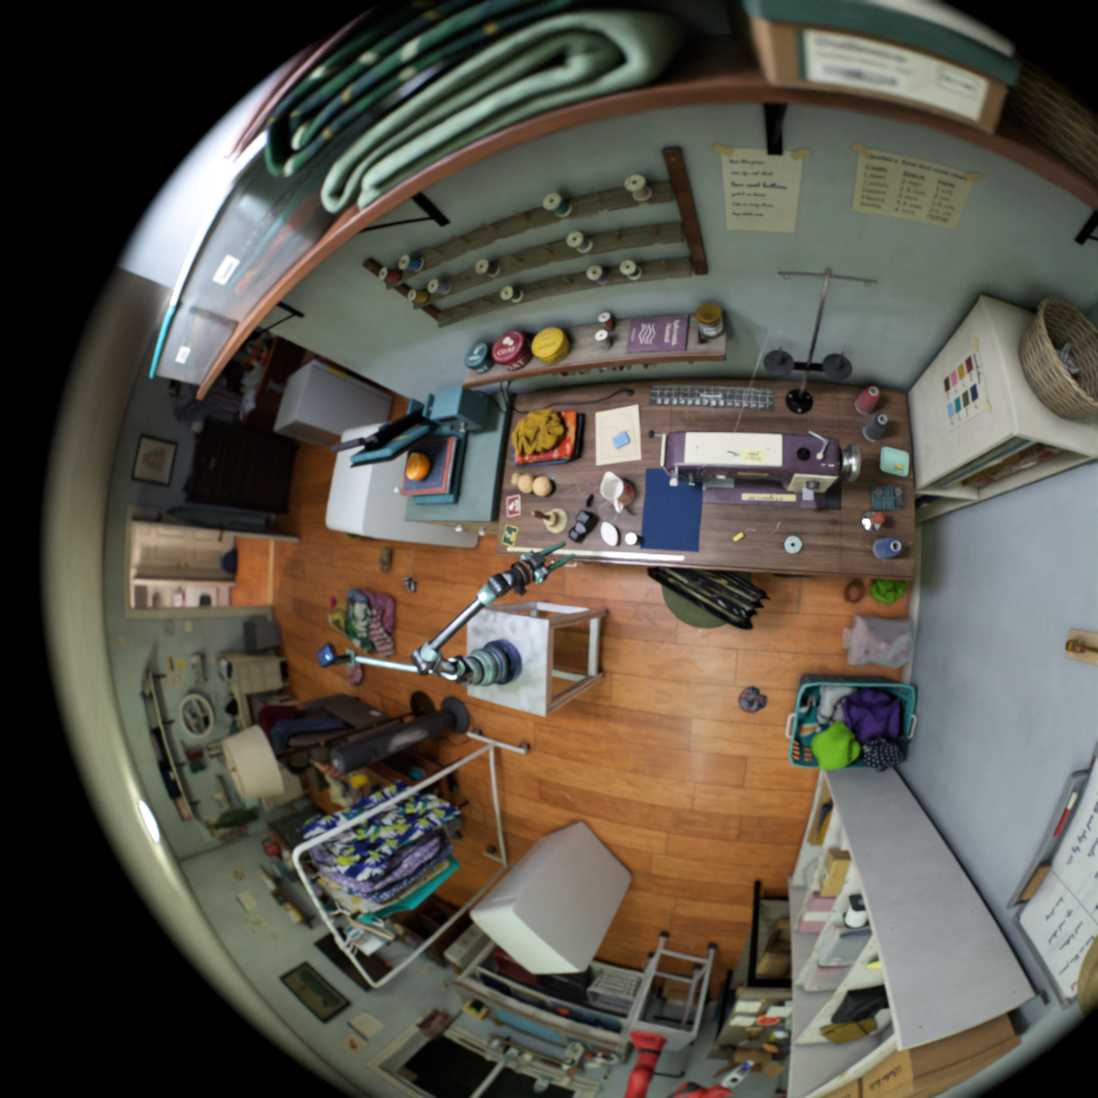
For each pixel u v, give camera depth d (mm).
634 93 137
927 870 742
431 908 2094
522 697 1391
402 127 123
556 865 1554
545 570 986
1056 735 546
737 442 898
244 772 797
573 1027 1130
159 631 1307
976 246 401
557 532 1255
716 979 1722
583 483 1248
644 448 1210
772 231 543
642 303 826
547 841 1851
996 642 925
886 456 1044
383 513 1464
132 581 1394
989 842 653
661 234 551
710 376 1199
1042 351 398
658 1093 654
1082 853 281
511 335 897
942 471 852
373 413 2316
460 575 2227
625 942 1889
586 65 105
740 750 1829
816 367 884
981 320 543
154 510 1250
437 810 1316
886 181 346
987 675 946
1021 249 342
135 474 926
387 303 699
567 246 587
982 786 805
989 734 857
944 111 81
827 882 1146
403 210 412
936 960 382
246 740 905
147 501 1145
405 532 1618
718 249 617
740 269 672
